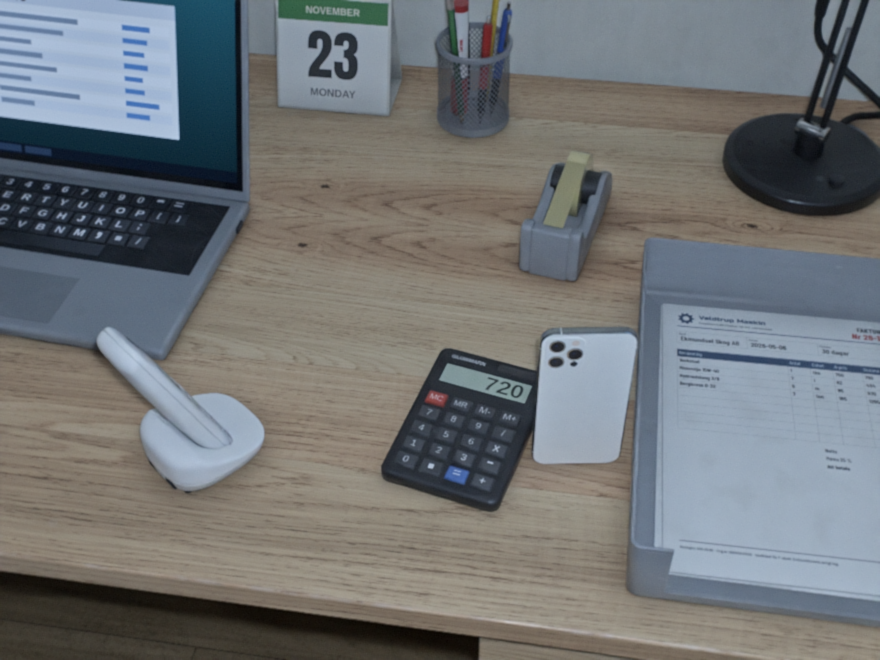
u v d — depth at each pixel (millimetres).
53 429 960
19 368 1012
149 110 1140
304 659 1617
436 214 1169
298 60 1287
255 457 936
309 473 923
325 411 972
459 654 1621
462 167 1229
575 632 817
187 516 893
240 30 1085
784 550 858
